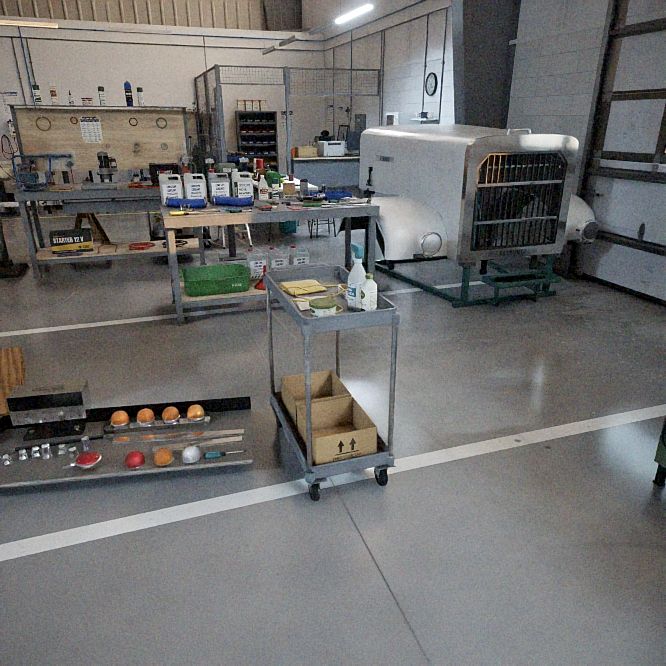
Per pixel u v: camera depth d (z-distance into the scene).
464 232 4.743
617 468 2.719
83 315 4.835
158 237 7.024
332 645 1.816
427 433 3.015
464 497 2.510
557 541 2.255
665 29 4.675
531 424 3.102
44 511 2.439
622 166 5.227
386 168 5.647
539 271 5.111
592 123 5.441
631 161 5.127
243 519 2.378
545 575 2.090
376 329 4.494
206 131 11.482
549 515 2.399
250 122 12.495
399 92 9.454
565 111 5.893
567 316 4.769
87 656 1.790
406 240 4.827
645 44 4.866
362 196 10.645
